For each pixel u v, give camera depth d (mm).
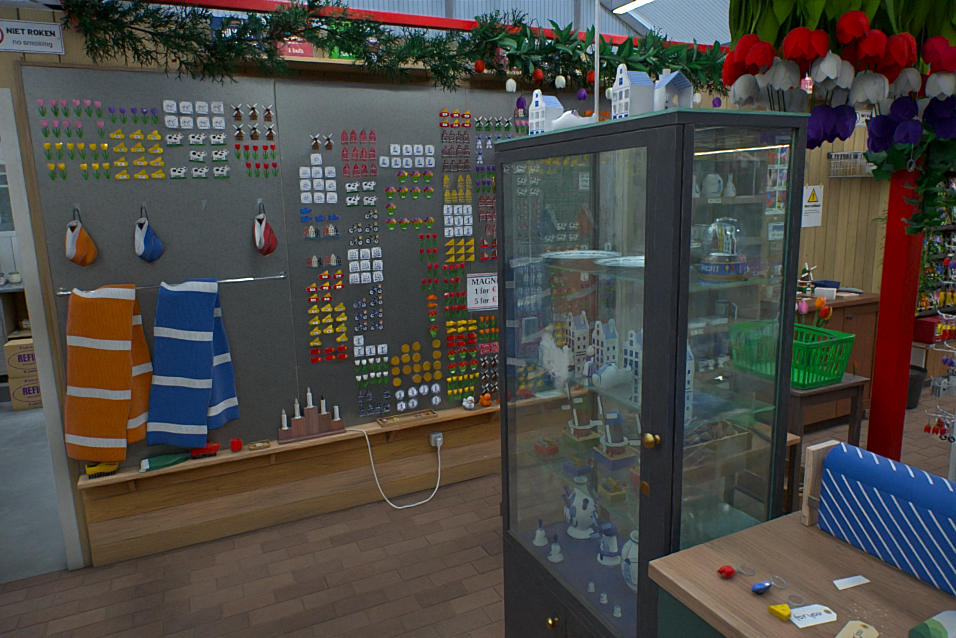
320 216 3113
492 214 3526
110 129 2692
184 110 2794
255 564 2910
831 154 4662
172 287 2800
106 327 2694
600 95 3717
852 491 1298
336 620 2510
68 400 2722
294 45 2802
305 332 3181
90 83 2637
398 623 2483
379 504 3446
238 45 2171
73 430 2743
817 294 4224
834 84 1388
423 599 2627
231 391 3030
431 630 2438
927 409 4671
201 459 2984
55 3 2580
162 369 2842
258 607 2602
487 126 3427
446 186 3378
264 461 3182
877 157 2537
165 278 2869
